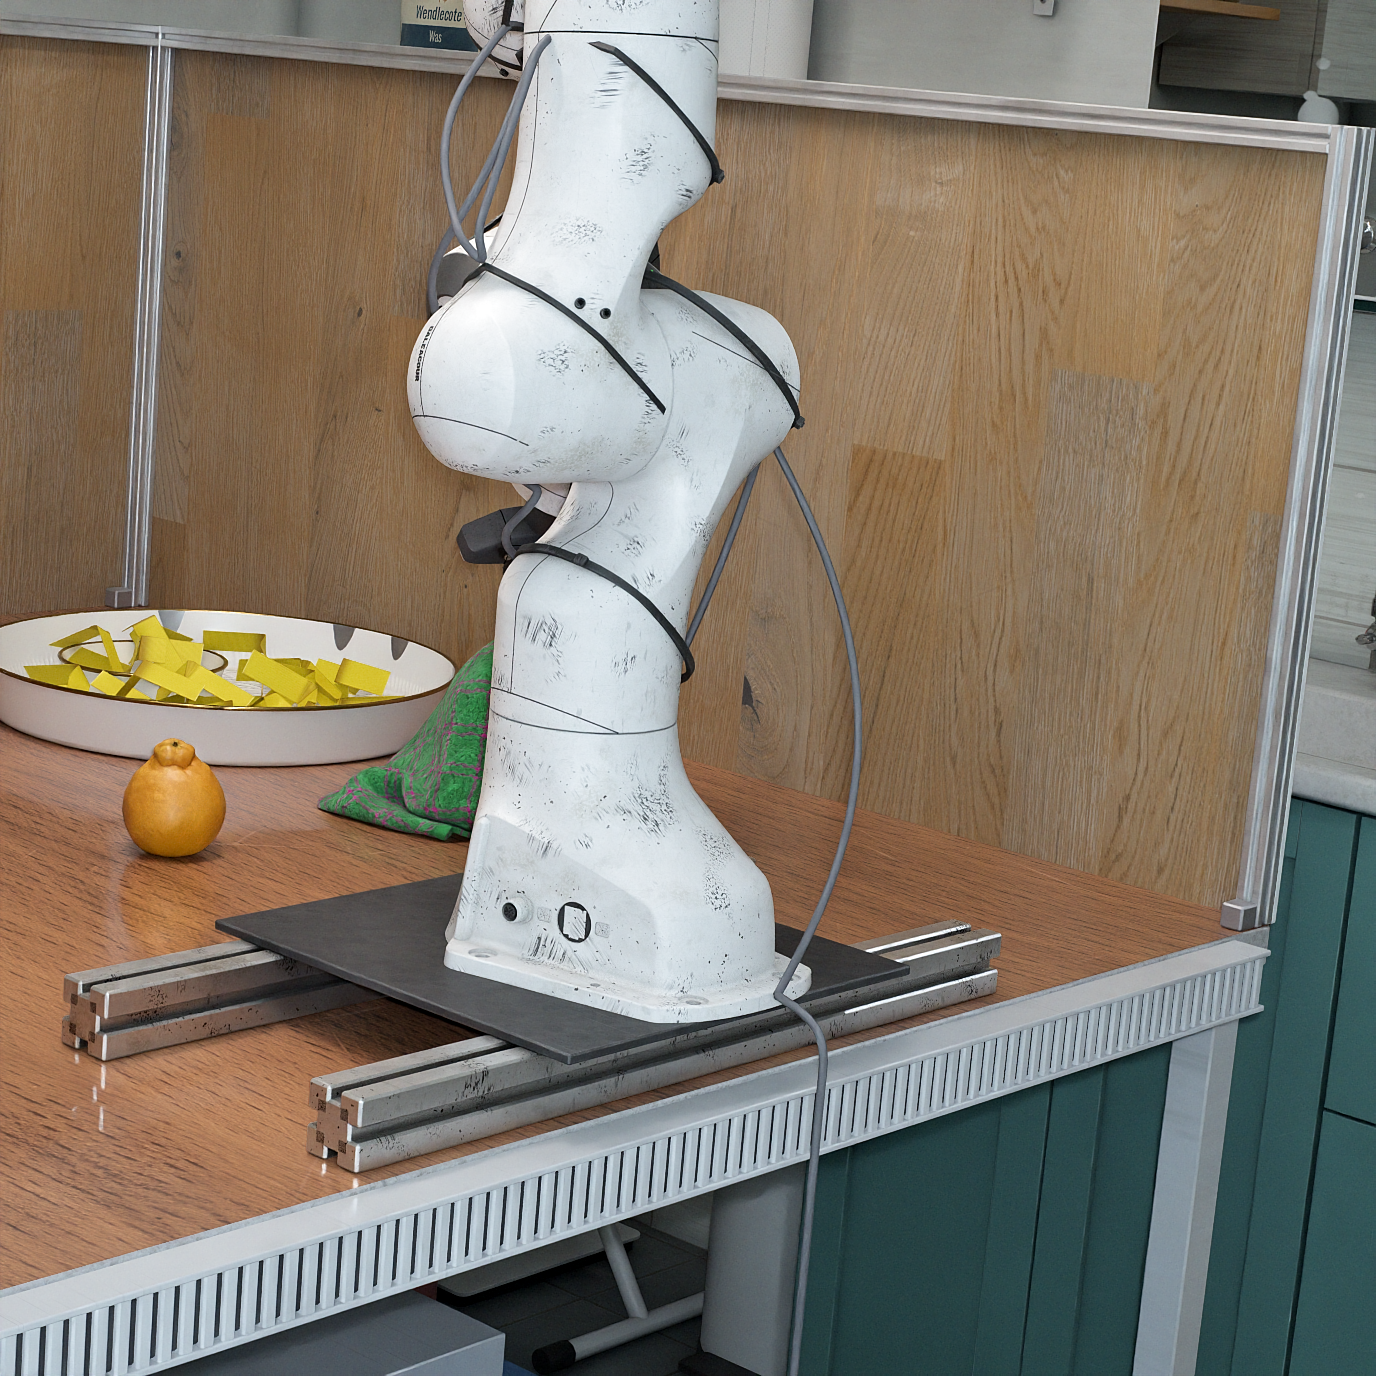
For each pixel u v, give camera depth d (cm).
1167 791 220.2
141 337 291.7
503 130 165.6
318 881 205.6
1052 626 225.6
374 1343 238.8
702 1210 360.8
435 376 164.3
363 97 270.5
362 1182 152.0
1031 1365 273.5
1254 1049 255.6
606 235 165.8
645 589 171.2
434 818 220.0
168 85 287.5
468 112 261.8
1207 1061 214.9
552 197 166.6
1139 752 221.5
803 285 238.6
